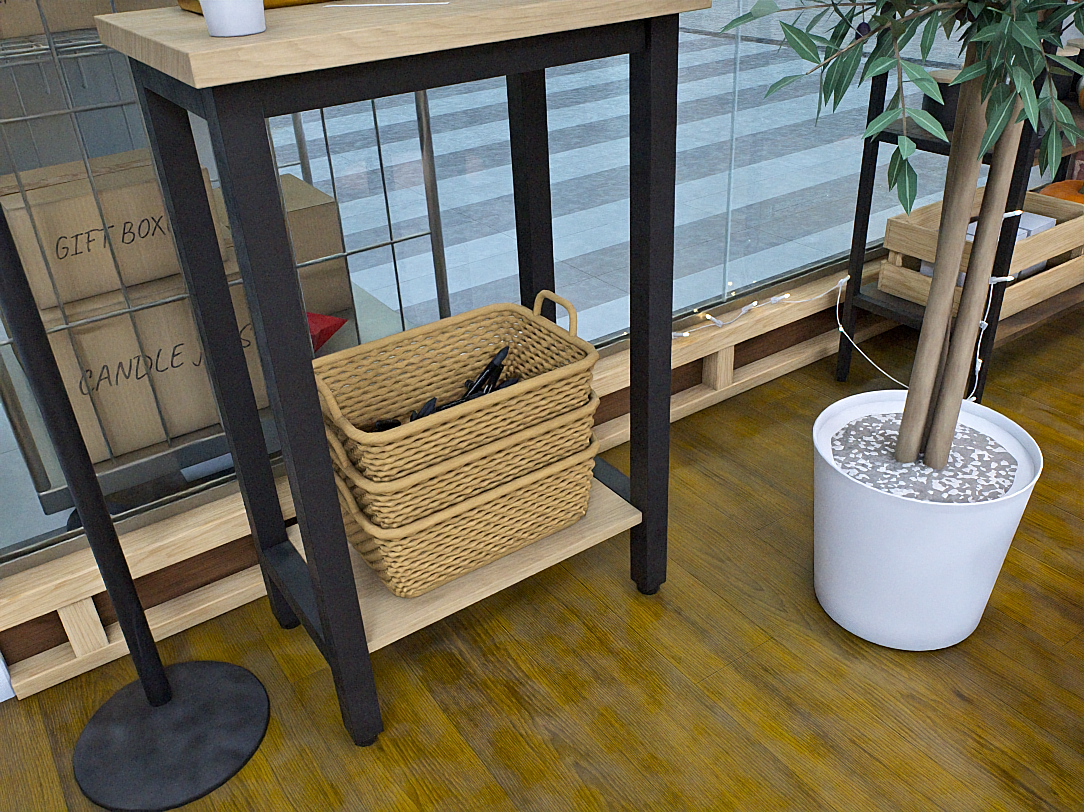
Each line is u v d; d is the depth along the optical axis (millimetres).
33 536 1638
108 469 1507
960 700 1219
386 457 1077
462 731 1217
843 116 3956
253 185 832
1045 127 898
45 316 1404
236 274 1530
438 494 1148
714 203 3039
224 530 1374
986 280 1119
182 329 1516
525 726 1219
